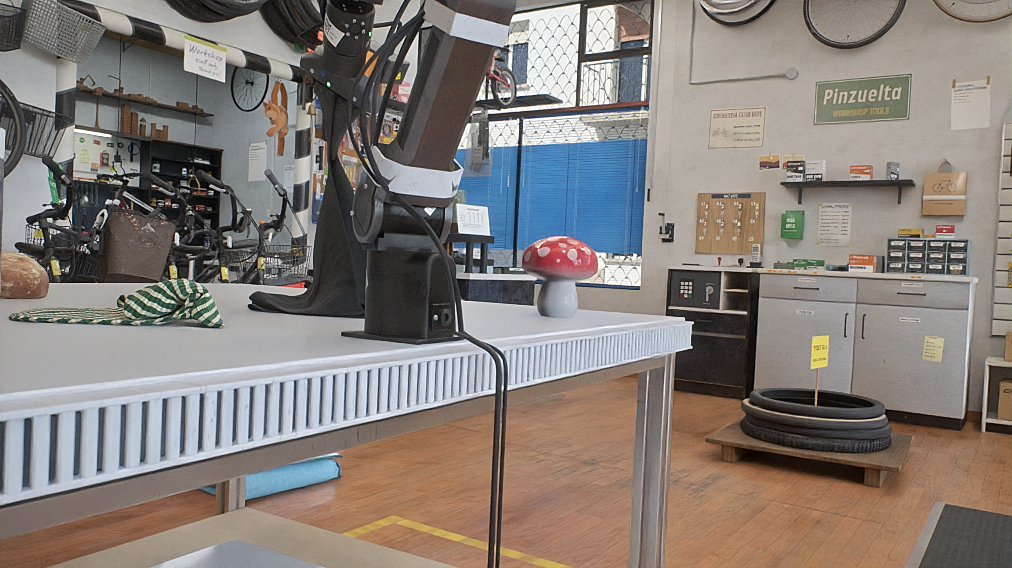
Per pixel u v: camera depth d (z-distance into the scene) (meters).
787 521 2.723
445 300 0.752
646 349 1.108
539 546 2.370
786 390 4.002
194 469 0.511
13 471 0.375
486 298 5.110
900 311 4.668
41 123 4.268
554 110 6.570
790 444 3.446
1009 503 3.079
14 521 0.415
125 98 8.138
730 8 5.744
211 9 4.871
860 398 3.777
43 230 3.024
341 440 0.631
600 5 6.433
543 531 2.505
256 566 1.130
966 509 2.957
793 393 4.004
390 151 0.723
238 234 8.895
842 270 5.023
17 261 1.061
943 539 2.597
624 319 1.220
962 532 2.680
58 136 4.124
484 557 2.261
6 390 0.408
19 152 3.877
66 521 0.439
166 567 1.112
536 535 2.465
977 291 4.869
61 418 0.394
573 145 6.585
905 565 2.352
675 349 1.219
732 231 5.713
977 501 3.087
